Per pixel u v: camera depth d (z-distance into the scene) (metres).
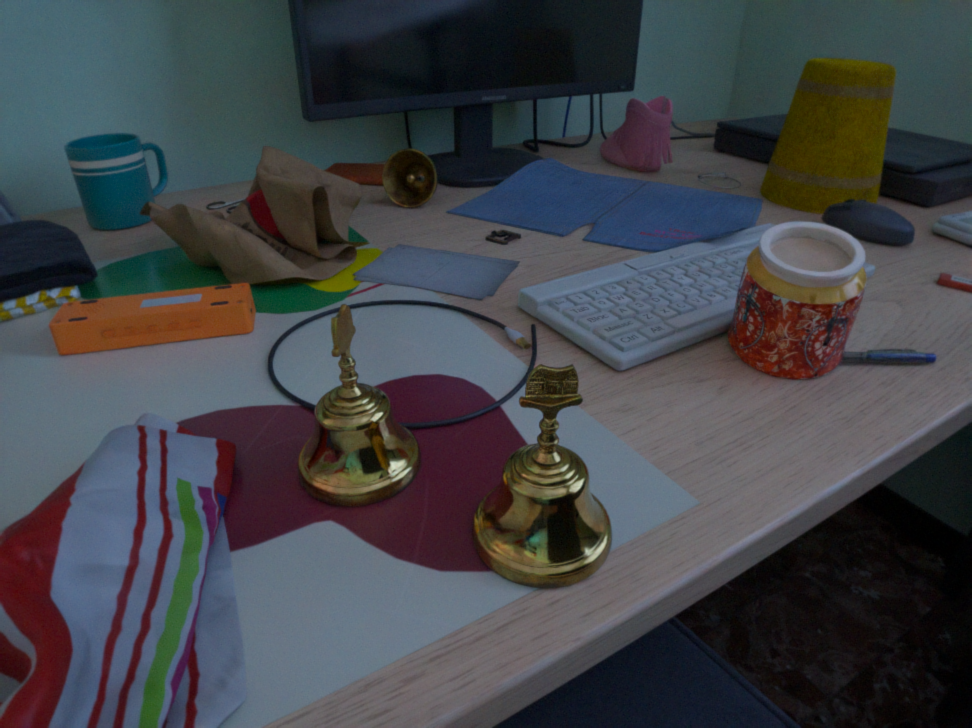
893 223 0.684
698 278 0.565
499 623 0.280
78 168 0.689
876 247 0.690
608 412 0.419
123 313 0.481
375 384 0.446
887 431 0.401
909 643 1.080
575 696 0.521
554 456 0.294
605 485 0.357
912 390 0.442
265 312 0.542
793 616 1.134
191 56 0.835
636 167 0.956
